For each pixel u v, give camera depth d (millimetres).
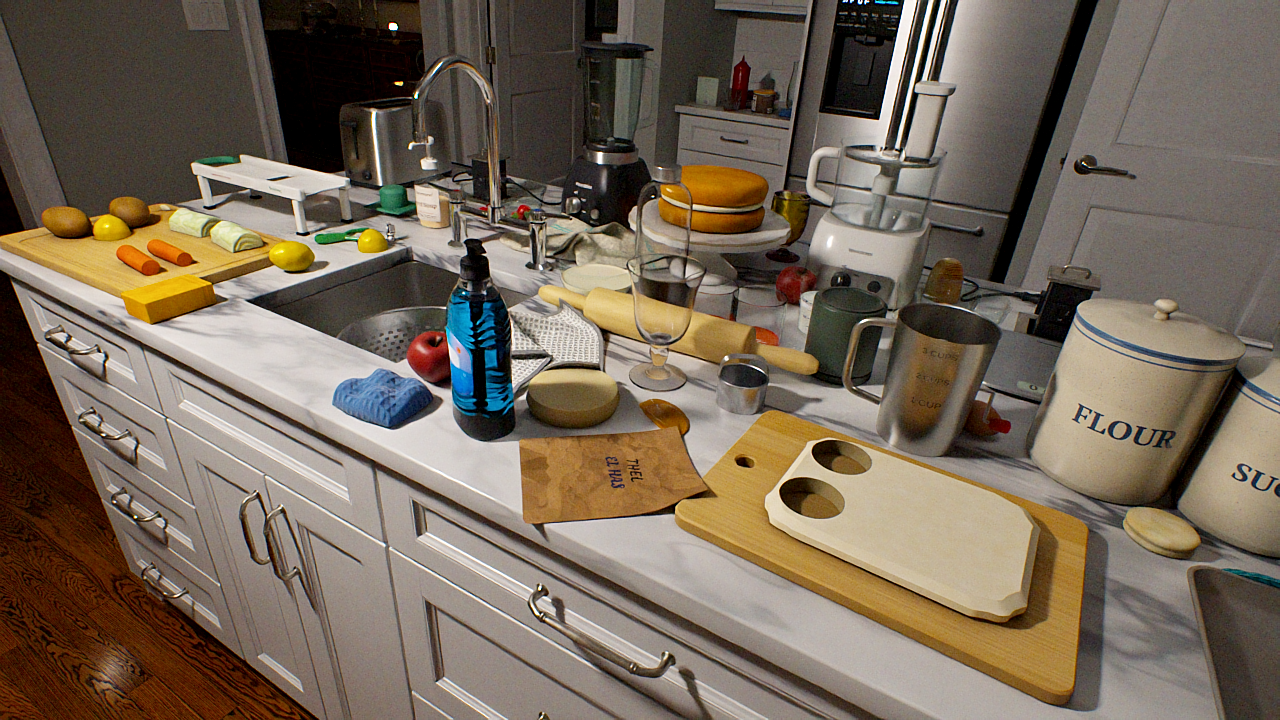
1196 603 599
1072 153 2282
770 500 682
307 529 1032
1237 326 2334
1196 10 2020
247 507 1121
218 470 1104
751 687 650
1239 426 678
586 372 902
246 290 1134
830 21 2695
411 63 5382
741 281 1293
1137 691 546
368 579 972
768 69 3656
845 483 707
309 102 6190
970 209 2700
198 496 1196
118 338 1107
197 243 1257
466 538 810
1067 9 2305
